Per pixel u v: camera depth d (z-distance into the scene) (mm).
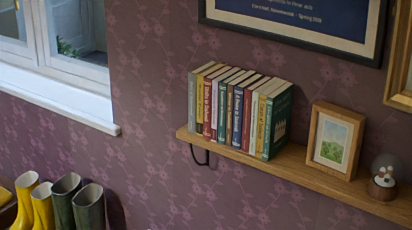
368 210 1185
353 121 1170
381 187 1172
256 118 1305
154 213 1961
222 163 1627
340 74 1234
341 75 1233
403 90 1125
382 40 1097
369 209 1182
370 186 1199
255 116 1304
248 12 1309
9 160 2532
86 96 2077
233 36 1387
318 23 1197
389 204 1171
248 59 1391
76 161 2142
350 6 1123
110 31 1678
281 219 1572
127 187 1996
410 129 1172
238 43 1388
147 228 2033
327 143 1261
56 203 2030
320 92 1294
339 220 1431
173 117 1673
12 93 2173
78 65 2125
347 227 1423
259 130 1316
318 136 1272
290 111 1355
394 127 1199
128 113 1802
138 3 1547
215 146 1413
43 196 2242
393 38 1066
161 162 1807
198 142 1447
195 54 1500
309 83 1303
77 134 2052
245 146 1369
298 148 1390
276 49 1321
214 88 1342
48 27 2153
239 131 1360
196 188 1753
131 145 1869
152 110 1720
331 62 1235
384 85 1138
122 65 1714
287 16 1242
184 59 1535
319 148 1285
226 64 1424
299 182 1285
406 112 1160
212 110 1380
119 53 1698
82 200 2037
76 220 1979
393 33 1061
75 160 2143
